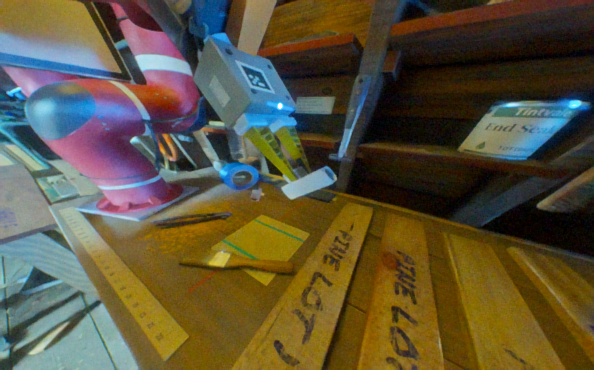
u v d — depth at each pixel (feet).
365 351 0.607
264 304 0.794
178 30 0.440
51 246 2.047
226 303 0.791
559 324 0.764
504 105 0.935
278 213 1.526
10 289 2.821
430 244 1.224
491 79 1.089
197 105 1.332
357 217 1.418
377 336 0.650
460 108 1.263
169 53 1.144
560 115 0.819
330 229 1.253
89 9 0.966
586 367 0.631
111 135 1.051
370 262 1.049
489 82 1.102
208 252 1.019
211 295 0.823
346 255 1.024
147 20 0.551
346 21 1.221
